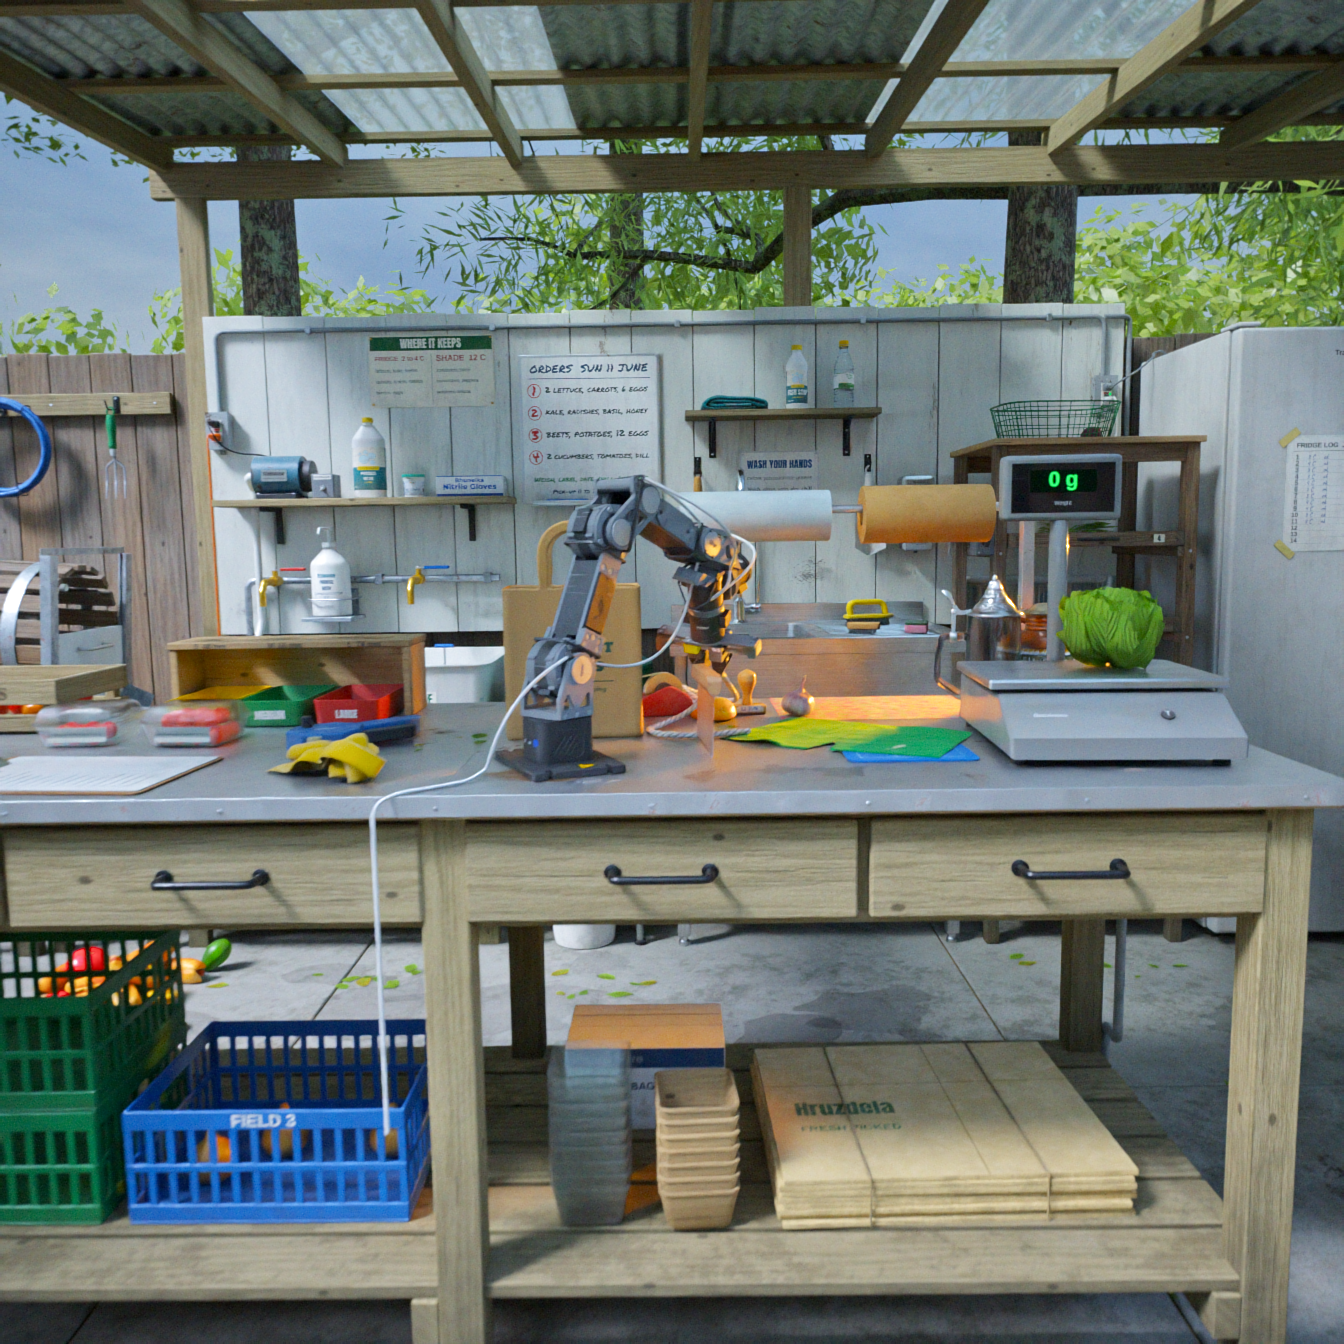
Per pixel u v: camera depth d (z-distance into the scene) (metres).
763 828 1.356
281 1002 2.874
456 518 3.678
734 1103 1.543
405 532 3.684
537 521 3.676
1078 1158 1.586
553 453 3.640
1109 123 3.504
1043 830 1.353
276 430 3.649
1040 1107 1.728
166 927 1.398
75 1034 1.799
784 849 1.359
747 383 3.618
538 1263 1.483
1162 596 3.450
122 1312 1.721
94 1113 1.564
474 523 3.666
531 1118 1.855
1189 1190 1.625
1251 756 1.484
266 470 3.507
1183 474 3.065
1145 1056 2.507
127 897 1.373
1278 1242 1.419
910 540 1.999
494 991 2.923
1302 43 2.907
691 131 3.211
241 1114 1.559
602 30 2.739
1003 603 1.781
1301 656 3.052
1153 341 3.675
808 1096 1.773
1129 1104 1.870
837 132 3.539
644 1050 1.800
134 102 3.233
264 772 1.479
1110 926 3.332
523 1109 1.885
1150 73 2.768
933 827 1.354
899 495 1.971
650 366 3.604
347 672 2.029
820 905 1.367
